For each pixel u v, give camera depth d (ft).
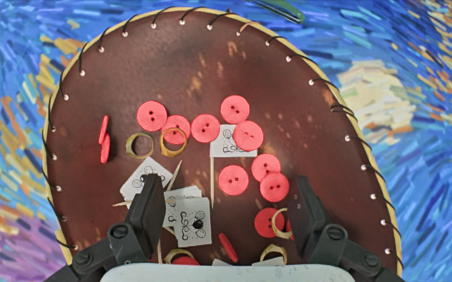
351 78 0.716
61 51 0.712
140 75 0.605
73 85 0.548
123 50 0.578
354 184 0.549
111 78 0.585
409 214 0.640
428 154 0.678
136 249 0.330
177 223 0.590
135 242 0.341
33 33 0.727
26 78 0.693
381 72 0.726
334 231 0.359
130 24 0.566
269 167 0.638
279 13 0.748
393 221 0.494
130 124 0.630
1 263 0.575
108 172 0.612
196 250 0.607
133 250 0.328
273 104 0.638
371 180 0.527
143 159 0.647
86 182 0.559
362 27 0.759
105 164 0.613
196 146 0.658
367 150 0.528
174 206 0.600
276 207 0.634
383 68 0.730
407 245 0.621
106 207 0.572
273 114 0.646
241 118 0.662
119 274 0.270
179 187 0.637
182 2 0.753
